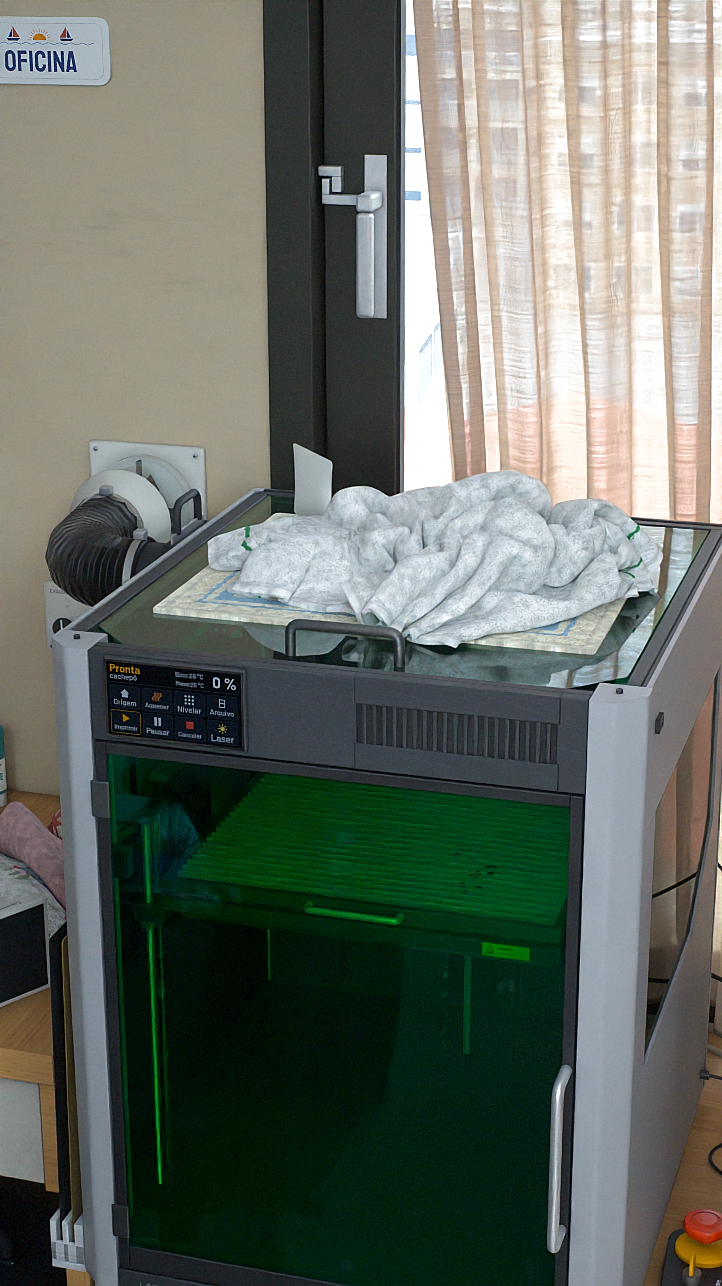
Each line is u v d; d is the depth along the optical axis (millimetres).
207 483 2385
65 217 2335
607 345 2118
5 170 2339
